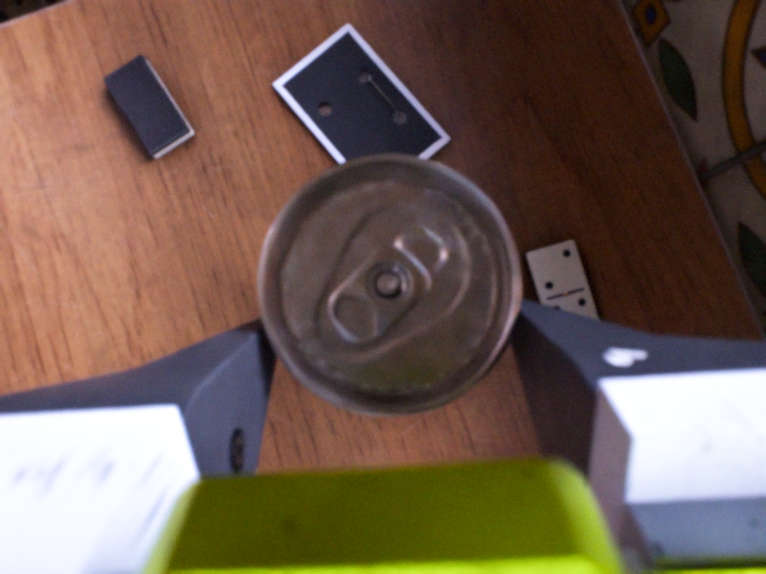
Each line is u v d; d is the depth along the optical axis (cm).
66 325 26.8
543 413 10.2
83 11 28.2
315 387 11.2
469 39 27.3
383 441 25.7
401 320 11.7
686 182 26.3
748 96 26.8
